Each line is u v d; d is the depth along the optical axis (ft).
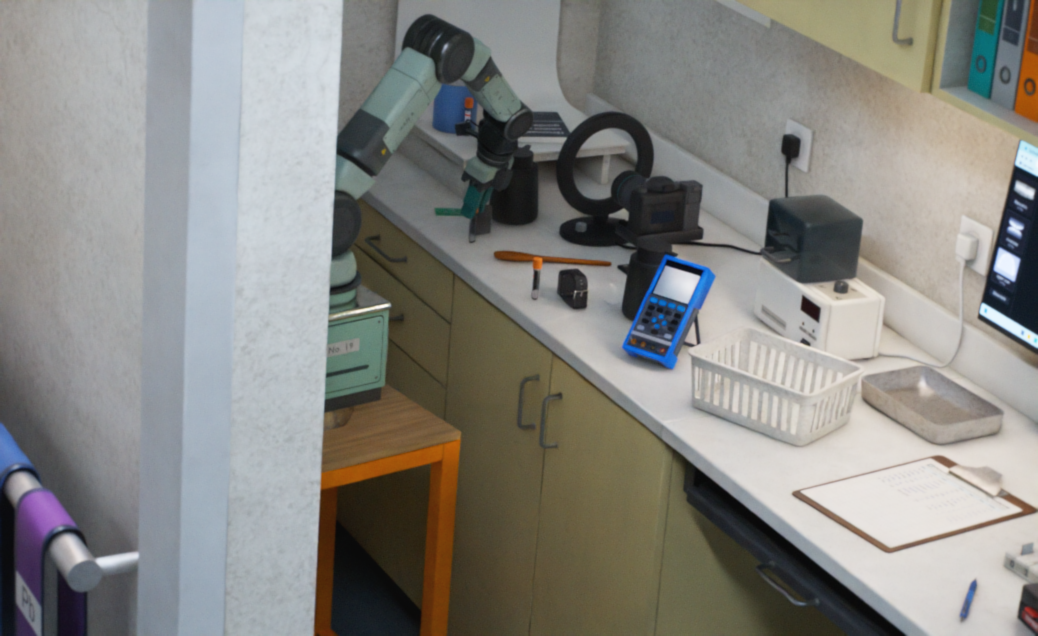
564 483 14.988
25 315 11.270
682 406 14.030
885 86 15.168
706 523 14.222
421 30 14.625
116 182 9.934
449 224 16.445
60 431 10.997
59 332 10.842
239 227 8.910
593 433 14.596
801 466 13.420
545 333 14.907
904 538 12.688
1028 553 12.488
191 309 8.927
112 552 10.534
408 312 16.675
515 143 15.730
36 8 10.601
